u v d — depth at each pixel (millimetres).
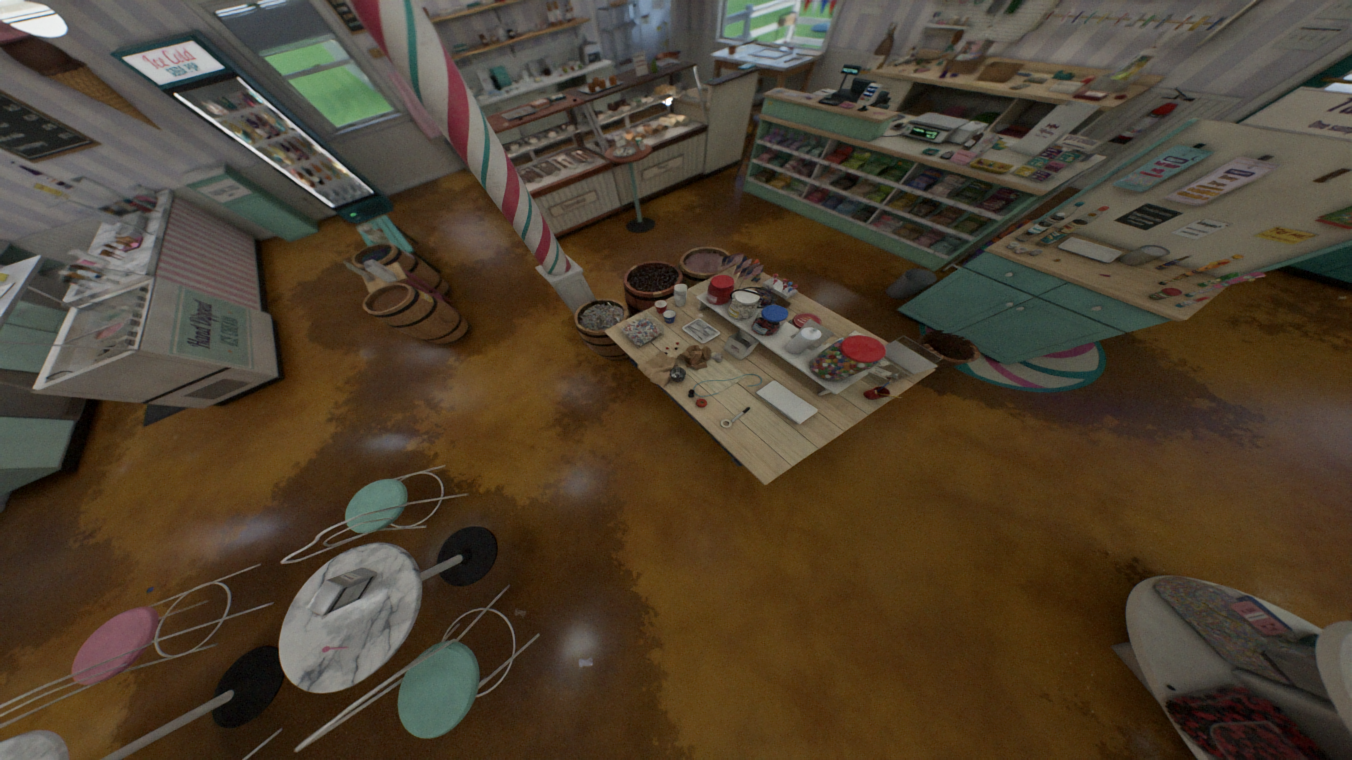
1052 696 1326
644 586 1693
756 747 1340
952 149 2065
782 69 3618
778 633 1530
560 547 1841
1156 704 1284
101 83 2688
